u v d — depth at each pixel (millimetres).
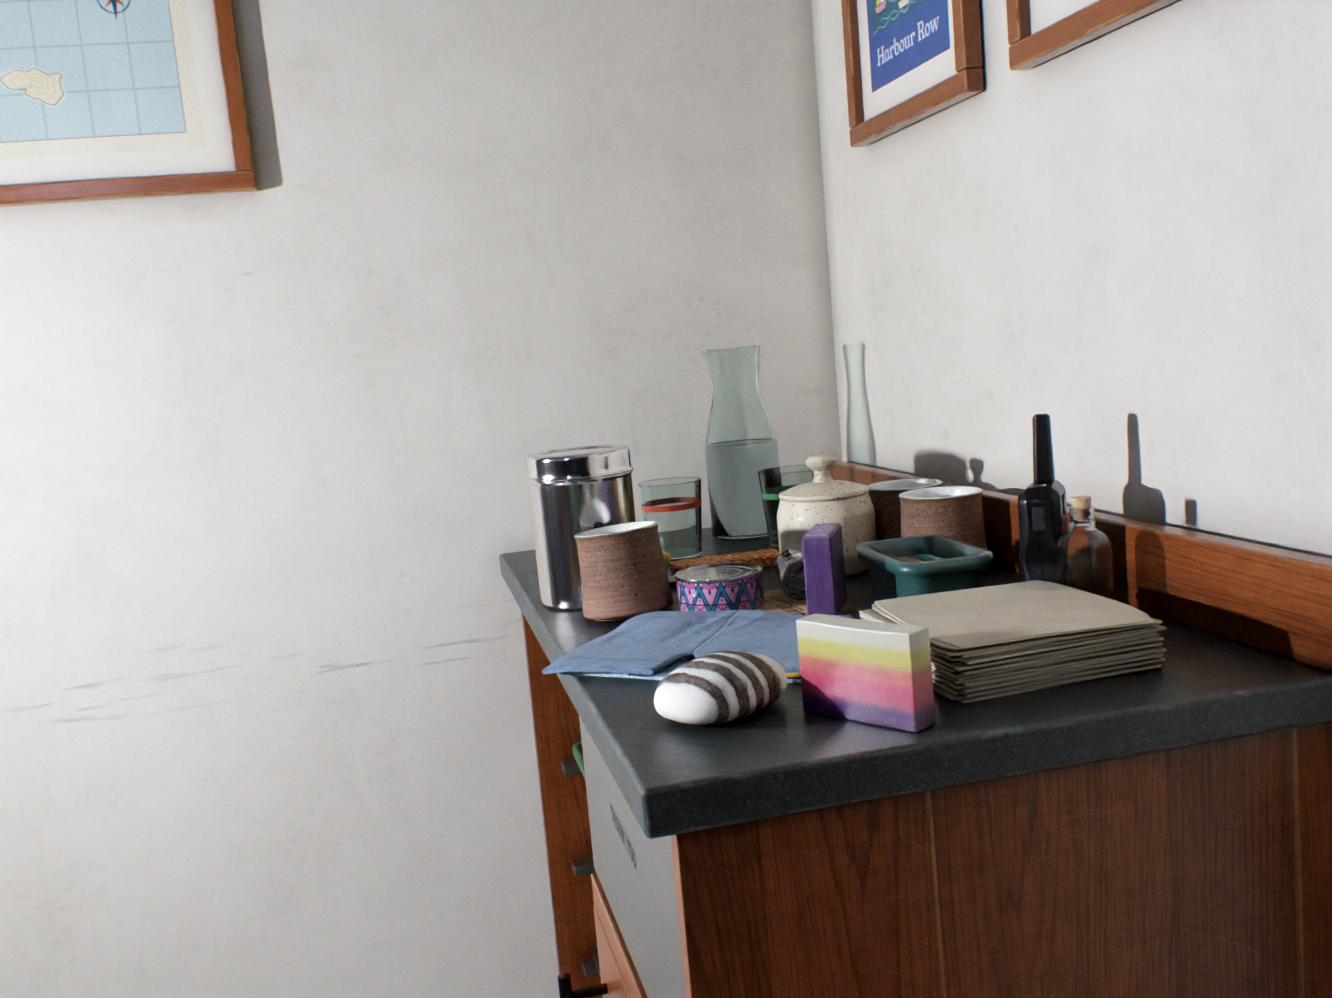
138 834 1594
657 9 1628
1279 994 843
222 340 1552
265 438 1576
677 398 1689
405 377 1606
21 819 1561
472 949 1708
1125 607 883
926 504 1201
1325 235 825
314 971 1663
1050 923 797
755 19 1657
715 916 746
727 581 1113
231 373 1559
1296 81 834
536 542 1243
